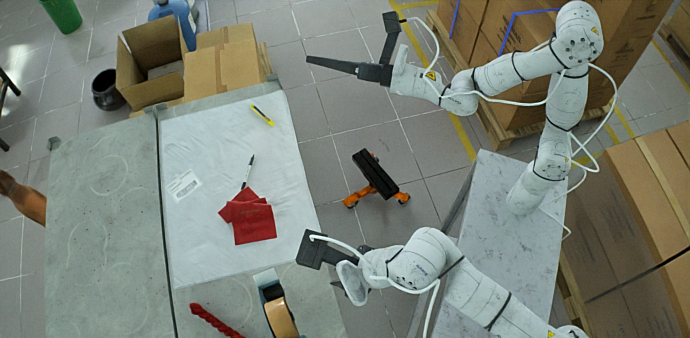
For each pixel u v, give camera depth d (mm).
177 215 1193
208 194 1225
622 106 2624
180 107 1388
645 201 1411
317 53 2870
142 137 1333
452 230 2227
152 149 1309
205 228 1172
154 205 1211
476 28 2368
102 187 1244
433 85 935
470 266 634
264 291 1054
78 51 3024
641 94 2681
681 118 2574
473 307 611
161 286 1090
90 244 1149
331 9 3098
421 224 2250
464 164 2421
